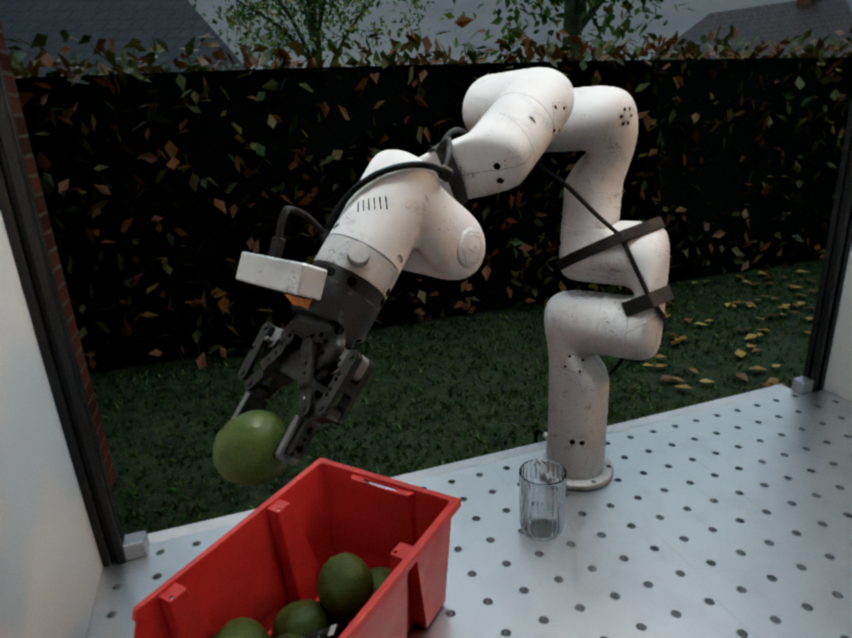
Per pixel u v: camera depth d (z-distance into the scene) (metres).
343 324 0.507
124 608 0.760
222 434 0.485
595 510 0.904
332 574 0.655
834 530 0.834
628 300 0.836
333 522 0.803
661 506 0.905
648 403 2.723
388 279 0.535
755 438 1.071
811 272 4.550
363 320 0.521
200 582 0.618
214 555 0.633
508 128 0.663
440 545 0.687
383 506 0.738
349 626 0.526
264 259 0.487
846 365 1.177
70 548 0.716
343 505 0.784
